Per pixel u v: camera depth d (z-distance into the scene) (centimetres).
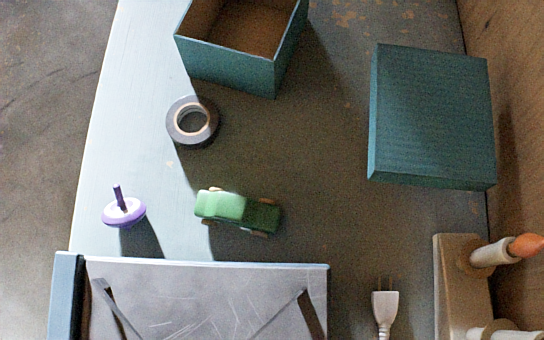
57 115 146.9
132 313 38.1
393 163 40.0
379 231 47.4
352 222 47.8
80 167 140.7
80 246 46.9
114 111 52.2
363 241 47.1
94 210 48.3
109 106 52.4
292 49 52.3
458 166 39.8
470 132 40.9
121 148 50.6
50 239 133.0
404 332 44.0
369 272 46.0
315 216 48.0
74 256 38.5
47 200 137.1
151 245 47.0
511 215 42.6
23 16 161.9
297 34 52.3
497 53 46.1
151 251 46.8
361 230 47.5
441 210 48.1
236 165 49.9
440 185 41.7
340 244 47.0
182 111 50.6
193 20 48.7
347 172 49.6
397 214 48.0
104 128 51.5
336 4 57.1
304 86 53.0
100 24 159.2
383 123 41.2
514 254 32.5
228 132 51.2
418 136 40.8
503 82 44.9
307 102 52.3
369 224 47.7
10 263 130.3
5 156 142.2
